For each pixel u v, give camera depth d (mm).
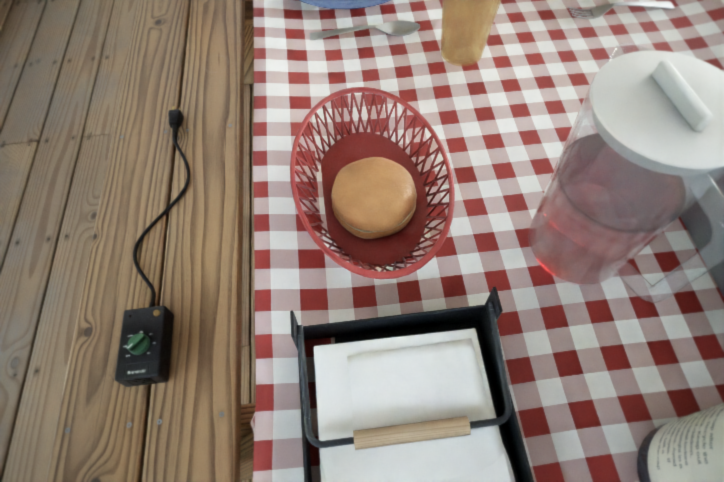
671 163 345
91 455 743
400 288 536
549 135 647
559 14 776
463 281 540
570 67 713
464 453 419
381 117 667
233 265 906
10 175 1585
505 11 782
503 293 532
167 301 871
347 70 716
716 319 513
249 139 1650
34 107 1741
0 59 1876
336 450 422
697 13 761
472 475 412
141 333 775
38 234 1467
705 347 498
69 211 1508
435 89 694
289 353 491
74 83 1801
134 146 1059
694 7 768
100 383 799
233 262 909
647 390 477
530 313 520
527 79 701
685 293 528
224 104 1120
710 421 357
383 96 626
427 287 537
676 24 756
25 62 1877
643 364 490
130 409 777
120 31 1951
